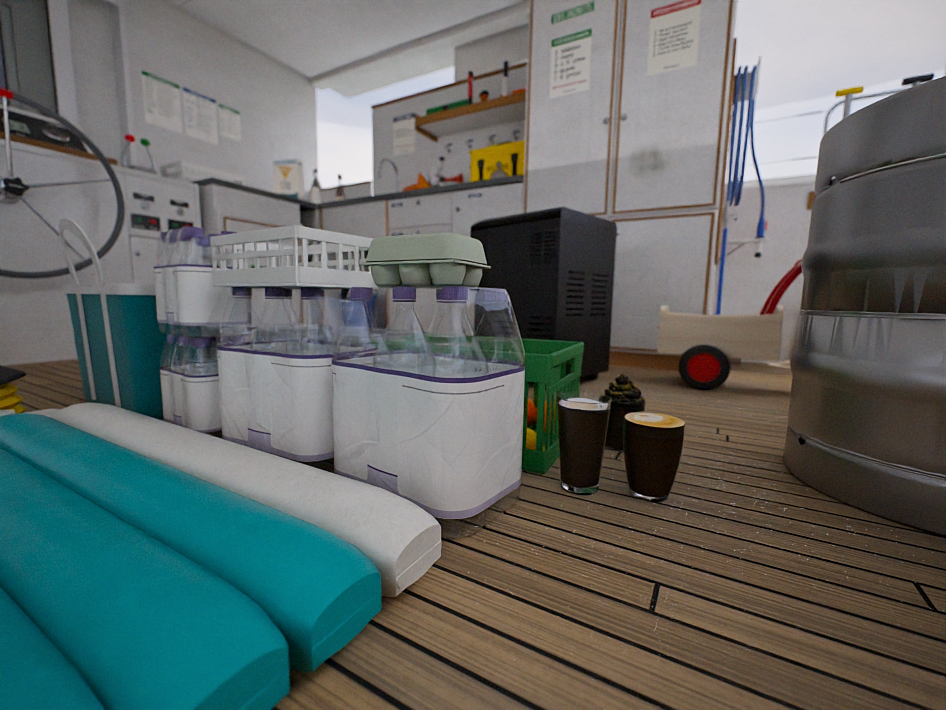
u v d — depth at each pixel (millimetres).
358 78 3459
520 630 388
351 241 722
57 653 266
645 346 1943
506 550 512
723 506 633
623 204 1929
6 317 1731
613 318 2001
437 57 3211
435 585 447
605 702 319
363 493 455
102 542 356
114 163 1997
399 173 3183
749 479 733
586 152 1987
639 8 1819
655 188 1857
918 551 525
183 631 269
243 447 595
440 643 371
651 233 1883
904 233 568
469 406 508
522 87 2647
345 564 355
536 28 2045
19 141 1727
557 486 692
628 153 1897
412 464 543
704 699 323
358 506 434
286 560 346
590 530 560
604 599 430
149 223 2130
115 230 1901
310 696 320
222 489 469
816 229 711
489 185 2238
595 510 614
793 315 2102
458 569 474
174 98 2738
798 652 369
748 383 1636
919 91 552
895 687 336
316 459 698
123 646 262
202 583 314
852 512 622
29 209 1764
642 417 659
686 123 1775
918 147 555
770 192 2098
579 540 536
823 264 678
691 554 510
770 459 831
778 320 1398
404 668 346
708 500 652
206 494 446
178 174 2553
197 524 397
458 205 2356
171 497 441
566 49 1985
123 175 2027
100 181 1851
